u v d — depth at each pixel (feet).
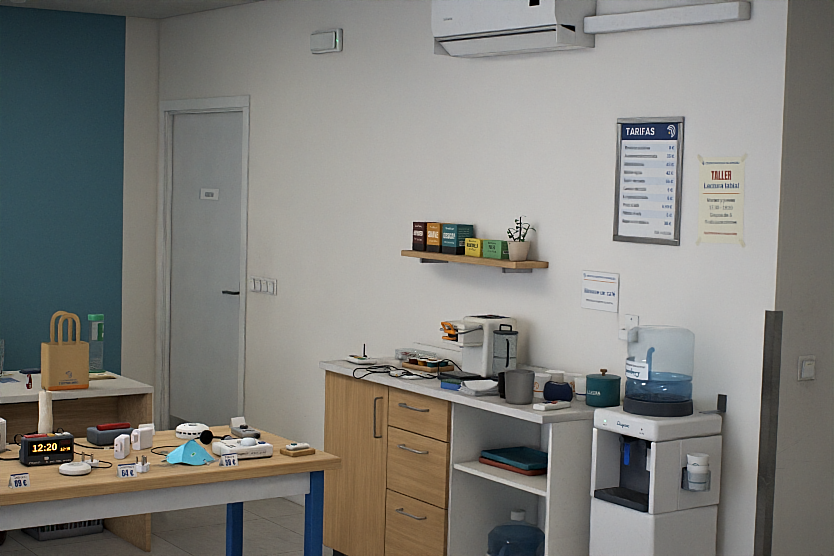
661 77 16.695
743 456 15.750
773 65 15.287
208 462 13.831
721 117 15.926
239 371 25.579
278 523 22.572
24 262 27.020
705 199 16.148
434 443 17.913
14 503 12.401
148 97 28.223
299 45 23.671
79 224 27.596
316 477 14.322
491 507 18.145
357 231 22.285
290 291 24.074
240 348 25.529
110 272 28.040
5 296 26.856
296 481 14.240
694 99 16.263
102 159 27.767
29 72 26.795
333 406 19.924
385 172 21.596
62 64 27.154
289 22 23.934
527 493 18.474
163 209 28.177
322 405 23.272
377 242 21.817
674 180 16.536
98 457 13.981
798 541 15.868
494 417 18.061
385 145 21.582
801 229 15.496
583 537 16.513
